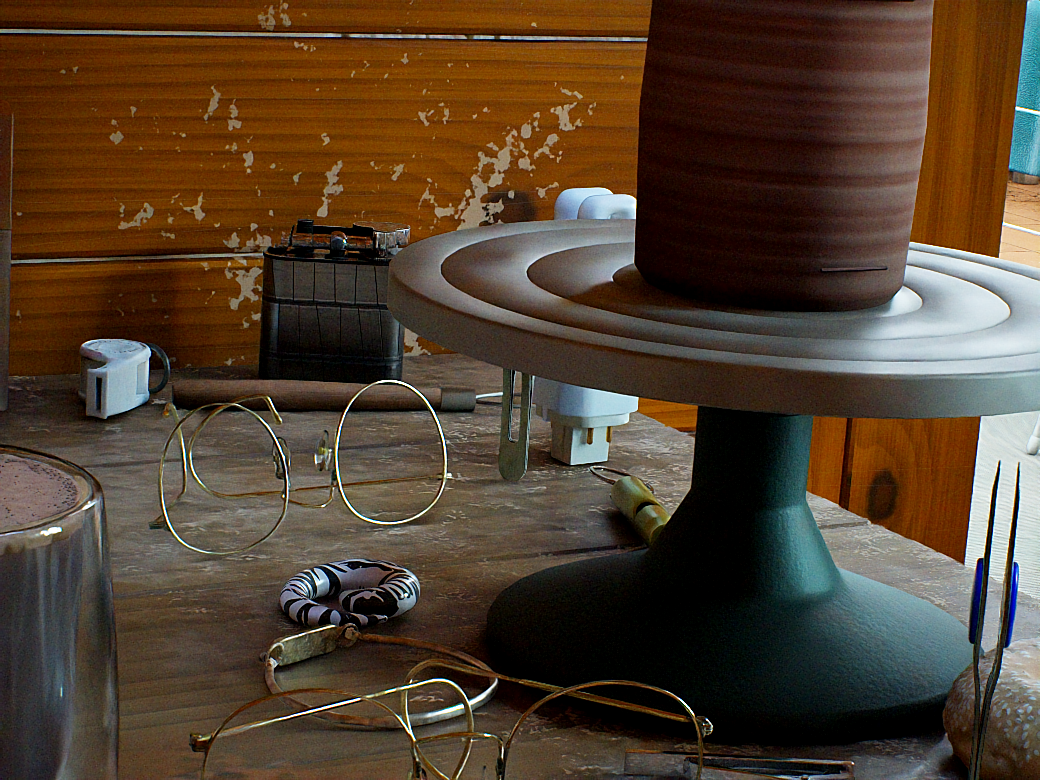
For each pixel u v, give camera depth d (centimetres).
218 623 76.4
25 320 104.9
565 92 114.4
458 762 66.9
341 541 85.3
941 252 81.7
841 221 70.0
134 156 105.4
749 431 73.5
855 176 69.7
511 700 71.7
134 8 103.9
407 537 86.3
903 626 74.7
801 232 69.8
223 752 66.5
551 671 71.8
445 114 111.8
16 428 96.7
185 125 106.2
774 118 69.0
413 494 91.5
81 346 100.8
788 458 73.9
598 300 70.4
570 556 85.4
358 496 90.7
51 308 105.3
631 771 66.6
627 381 64.5
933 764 69.0
